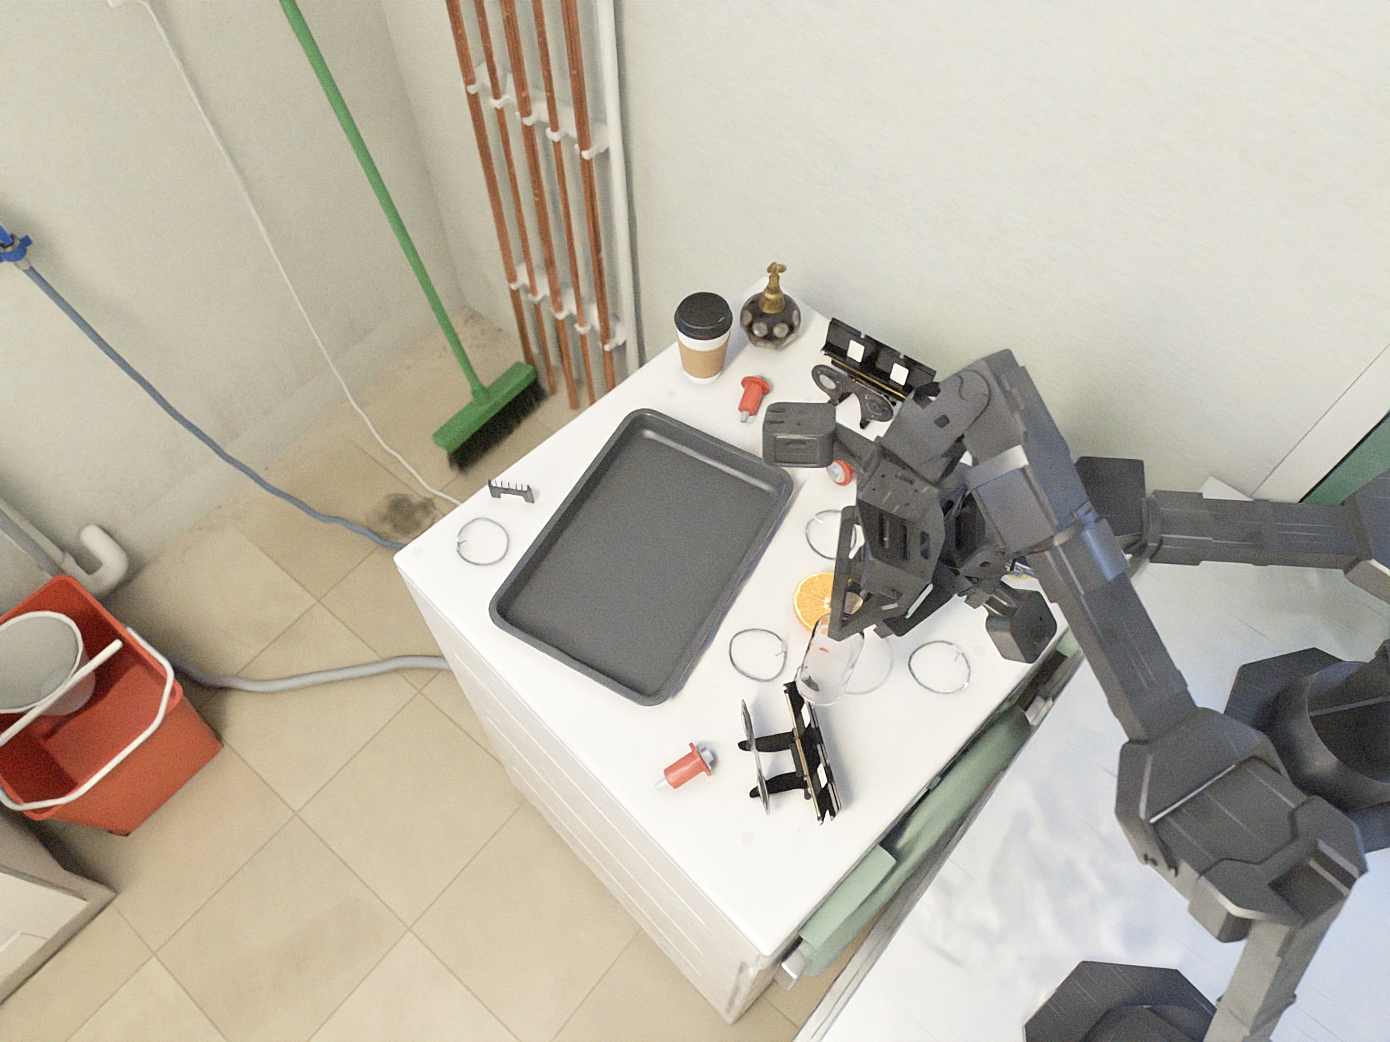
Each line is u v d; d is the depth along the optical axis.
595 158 1.648
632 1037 1.588
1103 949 0.923
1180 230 1.045
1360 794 0.942
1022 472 0.567
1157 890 0.949
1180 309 1.109
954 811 1.103
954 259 1.280
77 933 1.685
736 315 1.237
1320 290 0.990
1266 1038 0.683
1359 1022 0.891
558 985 1.629
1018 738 1.190
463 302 2.392
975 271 1.270
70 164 1.487
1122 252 1.109
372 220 2.017
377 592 2.007
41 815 1.527
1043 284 1.212
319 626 1.971
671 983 1.628
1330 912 0.556
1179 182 1.010
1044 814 0.988
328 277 2.009
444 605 1.039
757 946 0.867
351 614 1.983
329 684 1.907
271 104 1.691
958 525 0.746
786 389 1.176
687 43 1.331
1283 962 0.572
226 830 1.768
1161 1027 0.798
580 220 1.808
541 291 1.996
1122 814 0.592
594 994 1.621
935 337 1.402
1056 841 0.974
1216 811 0.585
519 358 2.313
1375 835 0.963
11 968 1.506
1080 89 1.012
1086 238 1.127
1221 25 0.887
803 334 1.219
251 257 1.834
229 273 1.815
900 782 0.935
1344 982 0.907
